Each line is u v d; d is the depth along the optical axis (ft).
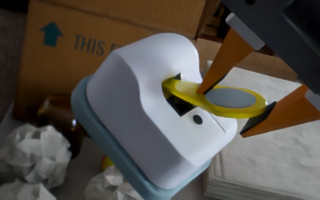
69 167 2.909
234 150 3.347
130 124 1.251
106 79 1.252
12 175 2.598
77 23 2.920
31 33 2.929
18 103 3.095
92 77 1.314
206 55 6.662
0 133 2.975
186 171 1.250
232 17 1.049
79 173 2.891
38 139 2.596
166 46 1.334
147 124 1.230
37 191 2.226
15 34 10.010
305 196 3.130
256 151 3.415
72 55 2.994
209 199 3.041
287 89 4.425
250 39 1.064
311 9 0.862
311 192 3.184
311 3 0.858
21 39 9.913
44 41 2.952
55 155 2.610
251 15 0.988
